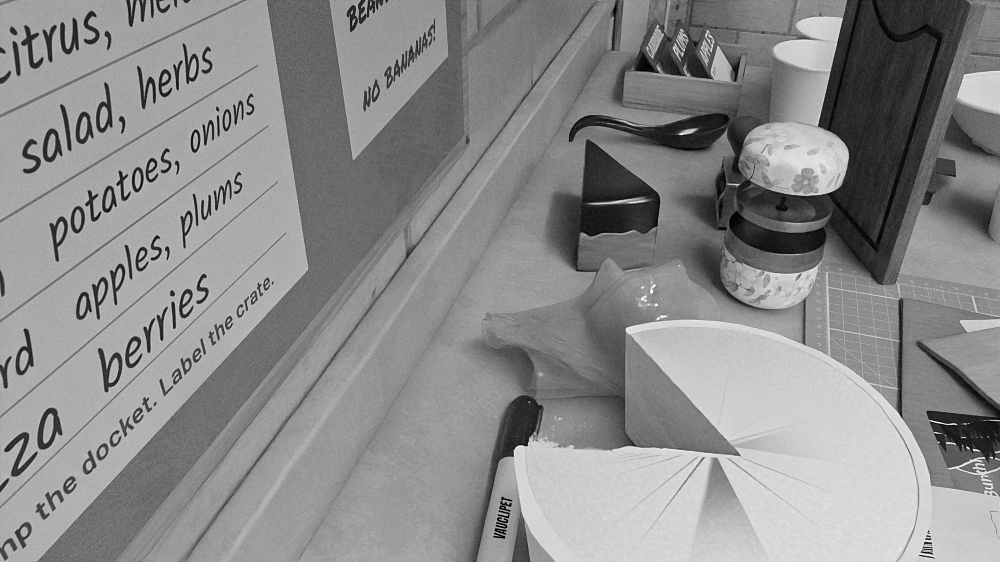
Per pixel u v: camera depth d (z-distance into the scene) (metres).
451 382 0.506
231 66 0.280
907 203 0.548
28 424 0.221
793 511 0.327
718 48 0.893
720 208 0.644
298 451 0.380
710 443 0.373
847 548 0.312
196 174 0.272
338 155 0.370
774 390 0.384
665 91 0.835
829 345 0.532
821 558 0.309
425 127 0.468
